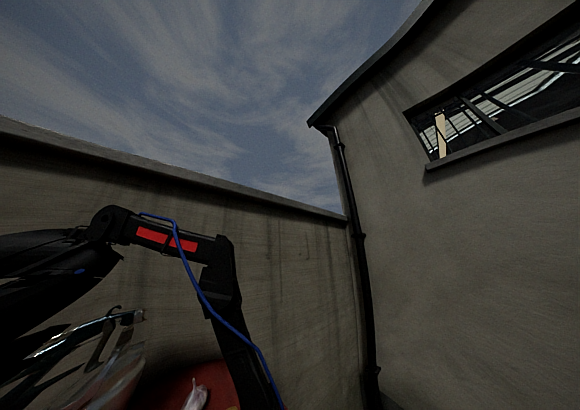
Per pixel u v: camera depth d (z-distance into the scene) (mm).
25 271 146
